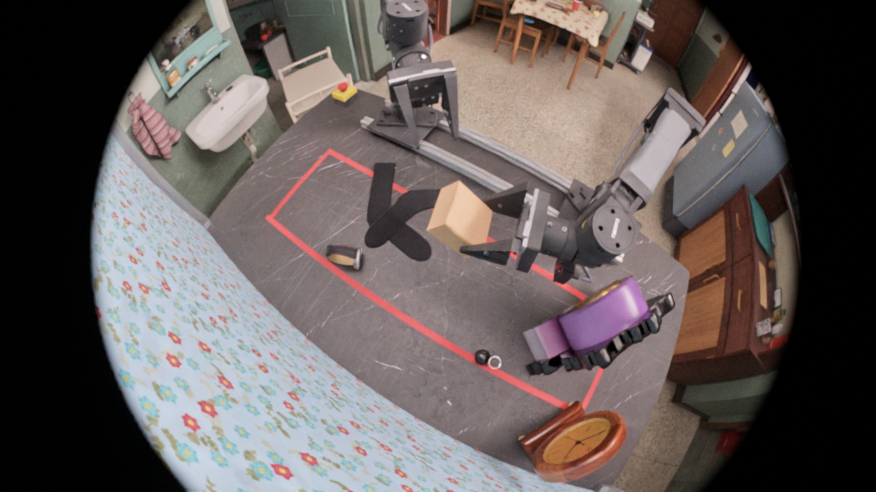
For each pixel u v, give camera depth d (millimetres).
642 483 954
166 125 677
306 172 777
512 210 433
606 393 562
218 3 531
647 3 2394
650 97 2431
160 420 64
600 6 1750
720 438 954
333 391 385
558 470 334
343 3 1367
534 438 491
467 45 2457
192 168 1044
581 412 511
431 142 832
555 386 574
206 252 486
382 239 695
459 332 621
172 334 153
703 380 946
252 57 2091
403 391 563
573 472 314
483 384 576
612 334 398
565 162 1837
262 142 1469
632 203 339
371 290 650
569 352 476
